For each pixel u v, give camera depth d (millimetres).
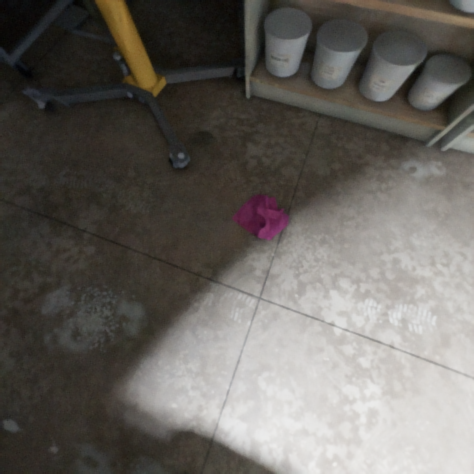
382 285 867
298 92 1043
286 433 726
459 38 891
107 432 733
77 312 851
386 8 693
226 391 764
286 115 1133
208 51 1286
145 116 1143
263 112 1141
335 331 819
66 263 911
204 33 1335
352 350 798
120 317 843
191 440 723
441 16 669
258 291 868
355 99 1006
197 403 755
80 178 1034
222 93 1185
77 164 1058
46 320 843
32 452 720
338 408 745
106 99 1183
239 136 1095
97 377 782
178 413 746
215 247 924
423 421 732
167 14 1392
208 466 703
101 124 1131
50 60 1276
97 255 919
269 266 897
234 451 713
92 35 963
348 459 704
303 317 836
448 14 661
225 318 838
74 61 1273
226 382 773
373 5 696
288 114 1135
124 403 757
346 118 1109
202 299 861
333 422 733
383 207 970
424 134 1043
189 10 1401
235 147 1076
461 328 816
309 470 696
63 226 961
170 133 985
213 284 878
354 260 900
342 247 917
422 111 979
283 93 1105
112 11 805
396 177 1015
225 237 937
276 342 810
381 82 916
